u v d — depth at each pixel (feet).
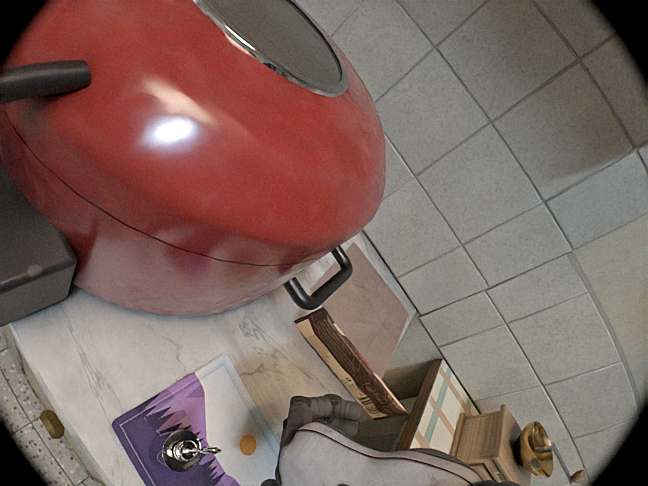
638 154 1.254
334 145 0.771
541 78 1.381
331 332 1.274
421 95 1.699
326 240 0.786
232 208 0.593
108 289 0.796
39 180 0.559
